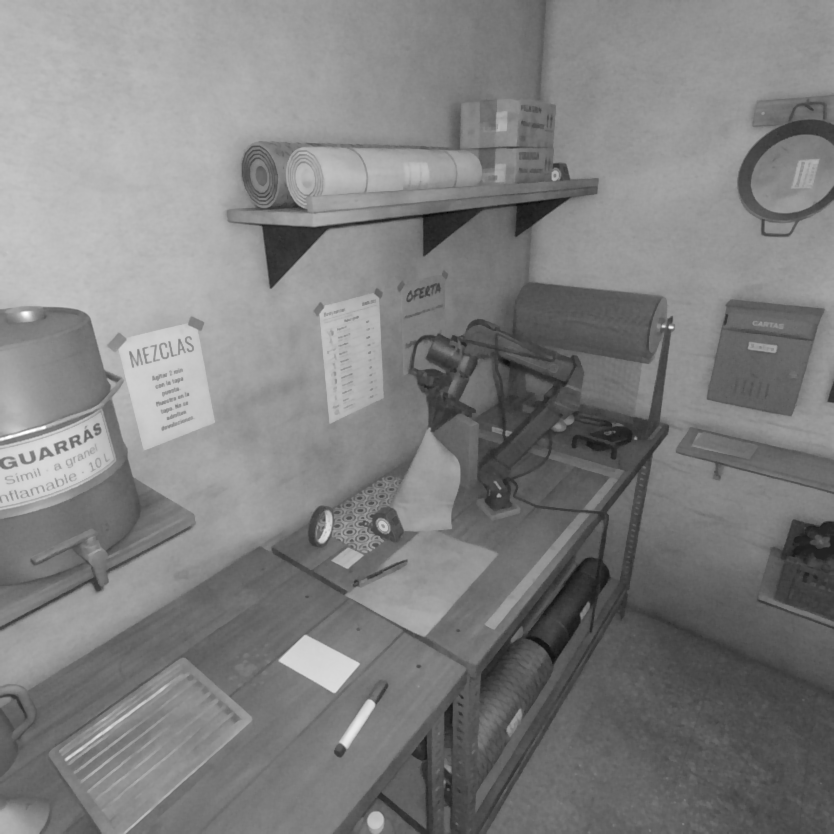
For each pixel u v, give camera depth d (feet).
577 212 6.109
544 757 5.590
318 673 3.129
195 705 2.873
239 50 3.178
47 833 2.397
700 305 5.660
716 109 5.031
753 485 5.933
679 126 5.251
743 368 5.351
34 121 2.498
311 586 3.795
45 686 3.094
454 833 4.249
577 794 5.255
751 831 4.932
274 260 3.606
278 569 3.968
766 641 6.427
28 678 3.072
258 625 3.477
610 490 4.961
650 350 5.479
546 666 5.537
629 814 5.083
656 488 6.630
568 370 4.041
